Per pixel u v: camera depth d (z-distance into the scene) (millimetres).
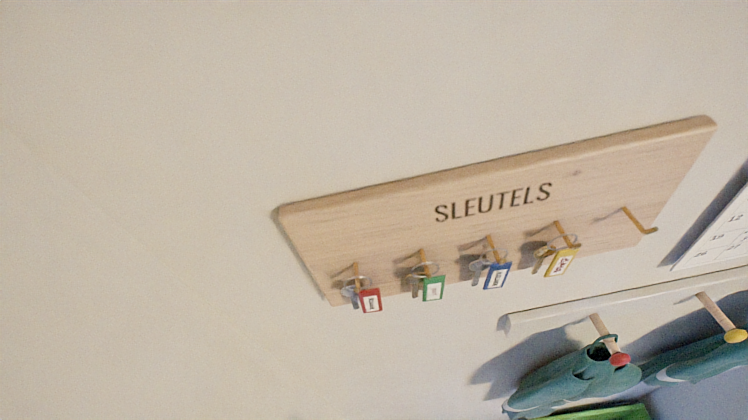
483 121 264
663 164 298
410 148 275
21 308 209
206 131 242
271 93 227
